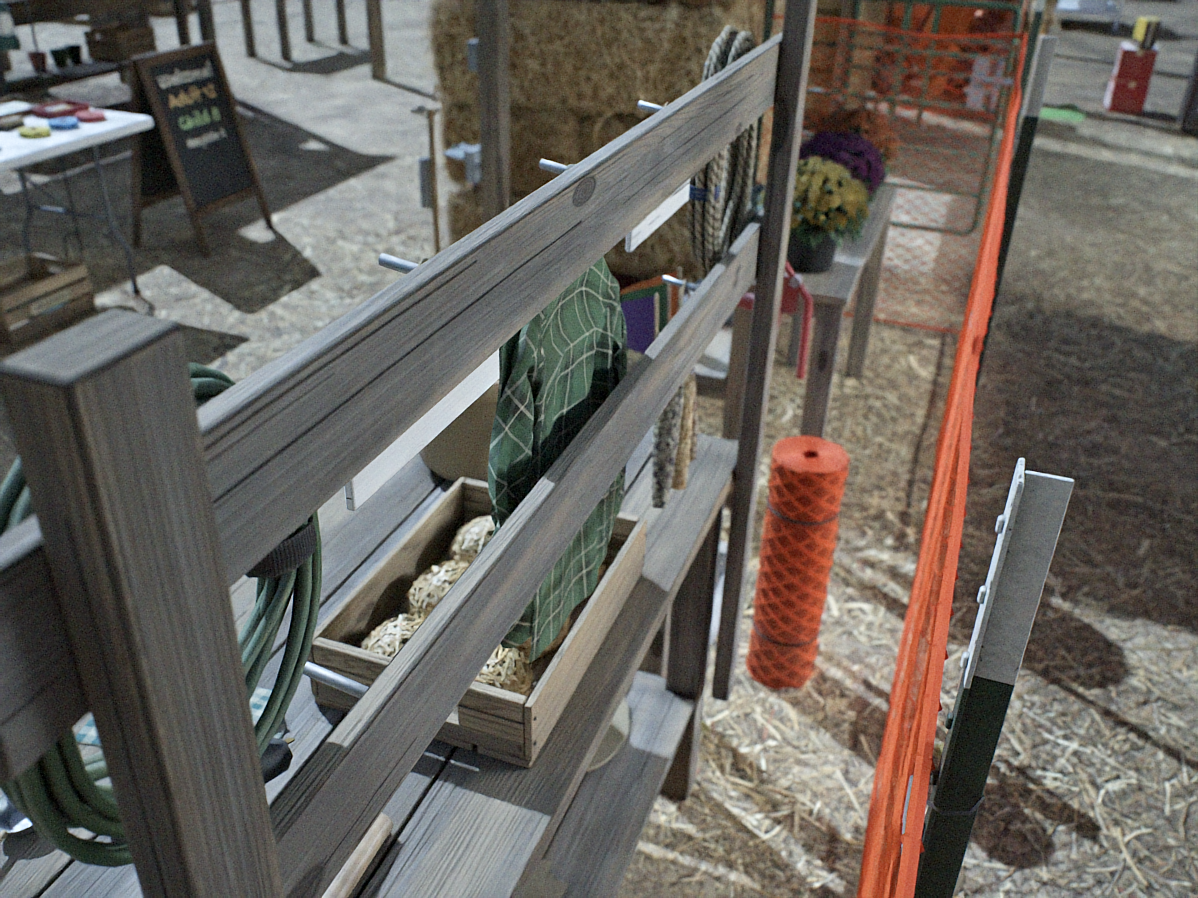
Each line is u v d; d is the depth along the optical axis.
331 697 1.311
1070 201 6.359
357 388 0.601
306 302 4.680
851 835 2.217
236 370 4.069
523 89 4.366
